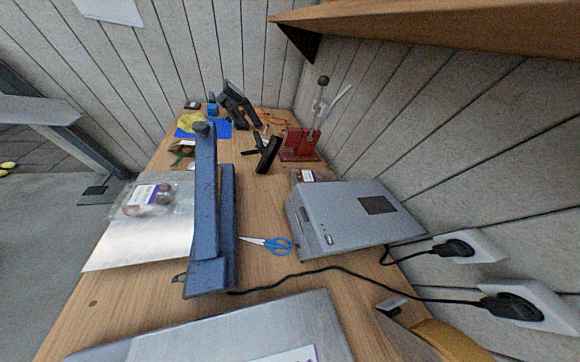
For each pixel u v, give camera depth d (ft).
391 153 1.443
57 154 4.983
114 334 0.845
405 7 0.499
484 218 0.911
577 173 0.648
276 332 0.824
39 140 5.296
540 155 0.725
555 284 0.714
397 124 1.367
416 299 1.142
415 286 1.335
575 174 0.652
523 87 0.753
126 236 1.074
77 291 0.942
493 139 0.854
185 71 2.863
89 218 3.729
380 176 1.574
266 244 1.318
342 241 0.929
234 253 1.068
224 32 2.511
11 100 2.427
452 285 1.081
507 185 0.822
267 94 3.506
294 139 2.038
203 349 0.742
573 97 0.643
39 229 3.396
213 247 0.887
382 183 1.558
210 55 2.728
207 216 0.930
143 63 2.661
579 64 0.627
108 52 2.467
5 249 3.056
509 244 0.831
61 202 3.897
